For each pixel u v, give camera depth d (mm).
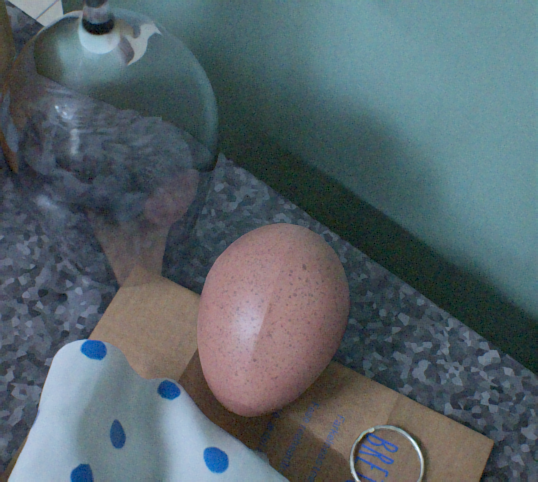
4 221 452
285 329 377
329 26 471
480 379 438
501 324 570
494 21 402
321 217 613
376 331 443
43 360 426
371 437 418
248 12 505
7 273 441
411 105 475
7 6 503
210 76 575
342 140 535
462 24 415
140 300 436
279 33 501
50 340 430
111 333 429
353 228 598
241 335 378
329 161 559
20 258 445
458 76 439
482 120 450
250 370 379
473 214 508
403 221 556
